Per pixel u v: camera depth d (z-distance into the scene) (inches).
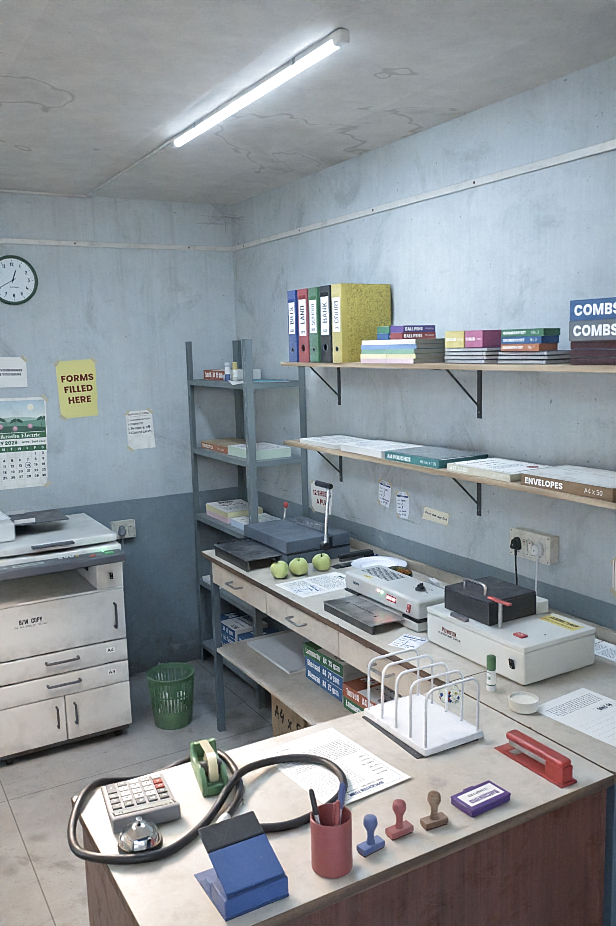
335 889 55.27
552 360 93.78
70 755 144.56
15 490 162.65
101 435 170.03
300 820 62.39
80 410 167.17
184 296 175.51
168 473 178.44
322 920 55.42
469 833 61.12
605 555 98.19
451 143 114.74
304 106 105.94
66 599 141.29
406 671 76.09
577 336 86.98
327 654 128.55
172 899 54.72
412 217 123.95
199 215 175.06
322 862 56.33
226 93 99.58
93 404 168.31
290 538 136.75
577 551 101.96
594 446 98.02
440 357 114.02
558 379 101.90
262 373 173.14
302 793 67.19
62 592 142.97
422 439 127.21
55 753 145.43
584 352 86.71
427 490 127.38
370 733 77.17
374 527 141.47
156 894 55.27
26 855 116.21
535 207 102.40
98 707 146.52
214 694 168.25
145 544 177.71
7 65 87.74
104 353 168.33
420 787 67.60
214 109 106.15
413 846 59.73
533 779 68.34
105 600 144.83
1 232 155.75
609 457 96.24
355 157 135.48
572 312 87.12
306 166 141.75
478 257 112.25
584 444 99.32
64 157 130.20
